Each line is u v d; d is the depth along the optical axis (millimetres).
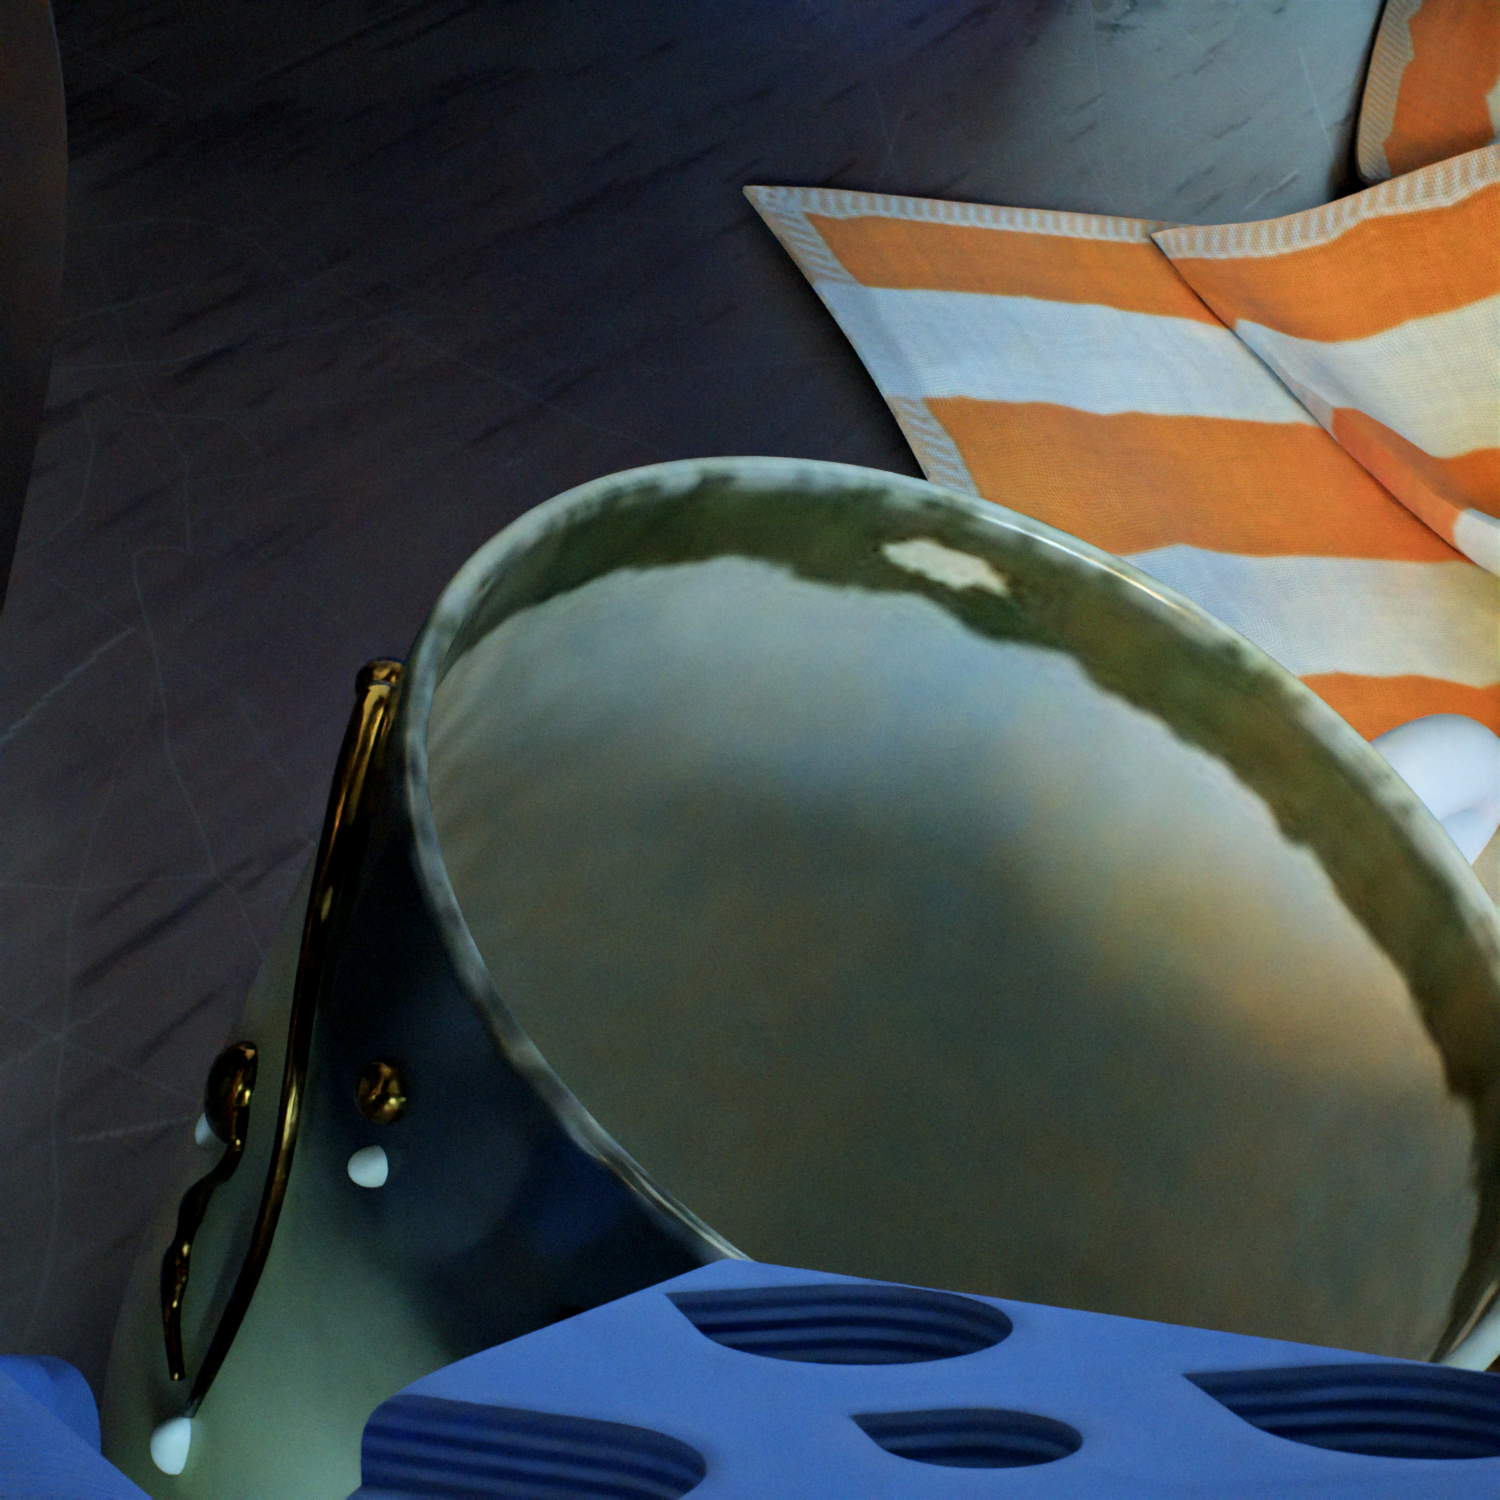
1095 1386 59
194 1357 159
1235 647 174
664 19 310
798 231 291
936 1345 65
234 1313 154
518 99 292
